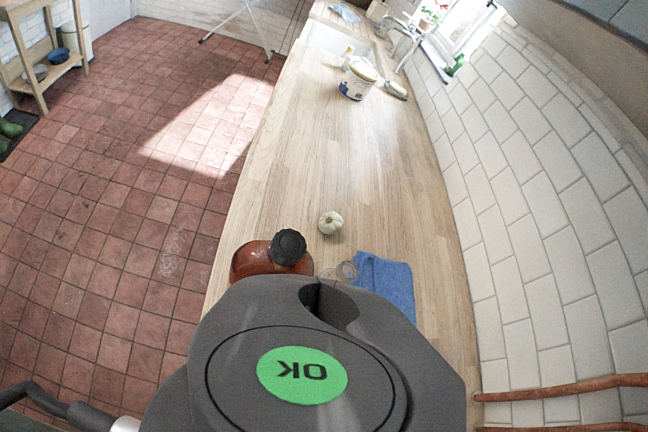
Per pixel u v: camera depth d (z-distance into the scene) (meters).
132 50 1.707
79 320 0.778
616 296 0.266
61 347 0.674
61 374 0.619
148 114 1.478
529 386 0.361
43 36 0.959
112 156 1.222
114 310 0.888
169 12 2.067
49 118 1.081
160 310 0.996
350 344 0.058
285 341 0.054
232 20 2.250
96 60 1.477
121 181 1.188
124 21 1.867
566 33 0.280
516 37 0.589
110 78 1.465
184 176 1.390
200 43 2.124
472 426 0.400
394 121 0.883
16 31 0.583
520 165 0.542
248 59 2.301
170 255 1.144
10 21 0.524
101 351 0.771
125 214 1.121
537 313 0.410
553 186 0.446
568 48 0.339
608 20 0.138
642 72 0.139
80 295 0.831
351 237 0.528
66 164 1.047
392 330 0.068
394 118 0.896
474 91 0.750
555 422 0.276
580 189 0.380
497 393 0.394
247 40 2.462
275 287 0.088
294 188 0.530
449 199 0.774
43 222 0.856
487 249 0.588
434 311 0.521
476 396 0.433
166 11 2.050
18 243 0.734
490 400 0.398
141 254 1.074
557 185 0.436
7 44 0.700
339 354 0.053
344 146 0.675
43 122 1.048
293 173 0.549
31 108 1.025
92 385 0.675
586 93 0.380
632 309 0.231
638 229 0.252
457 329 0.522
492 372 0.454
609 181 0.319
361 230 0.549
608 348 0.249
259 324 0.059
